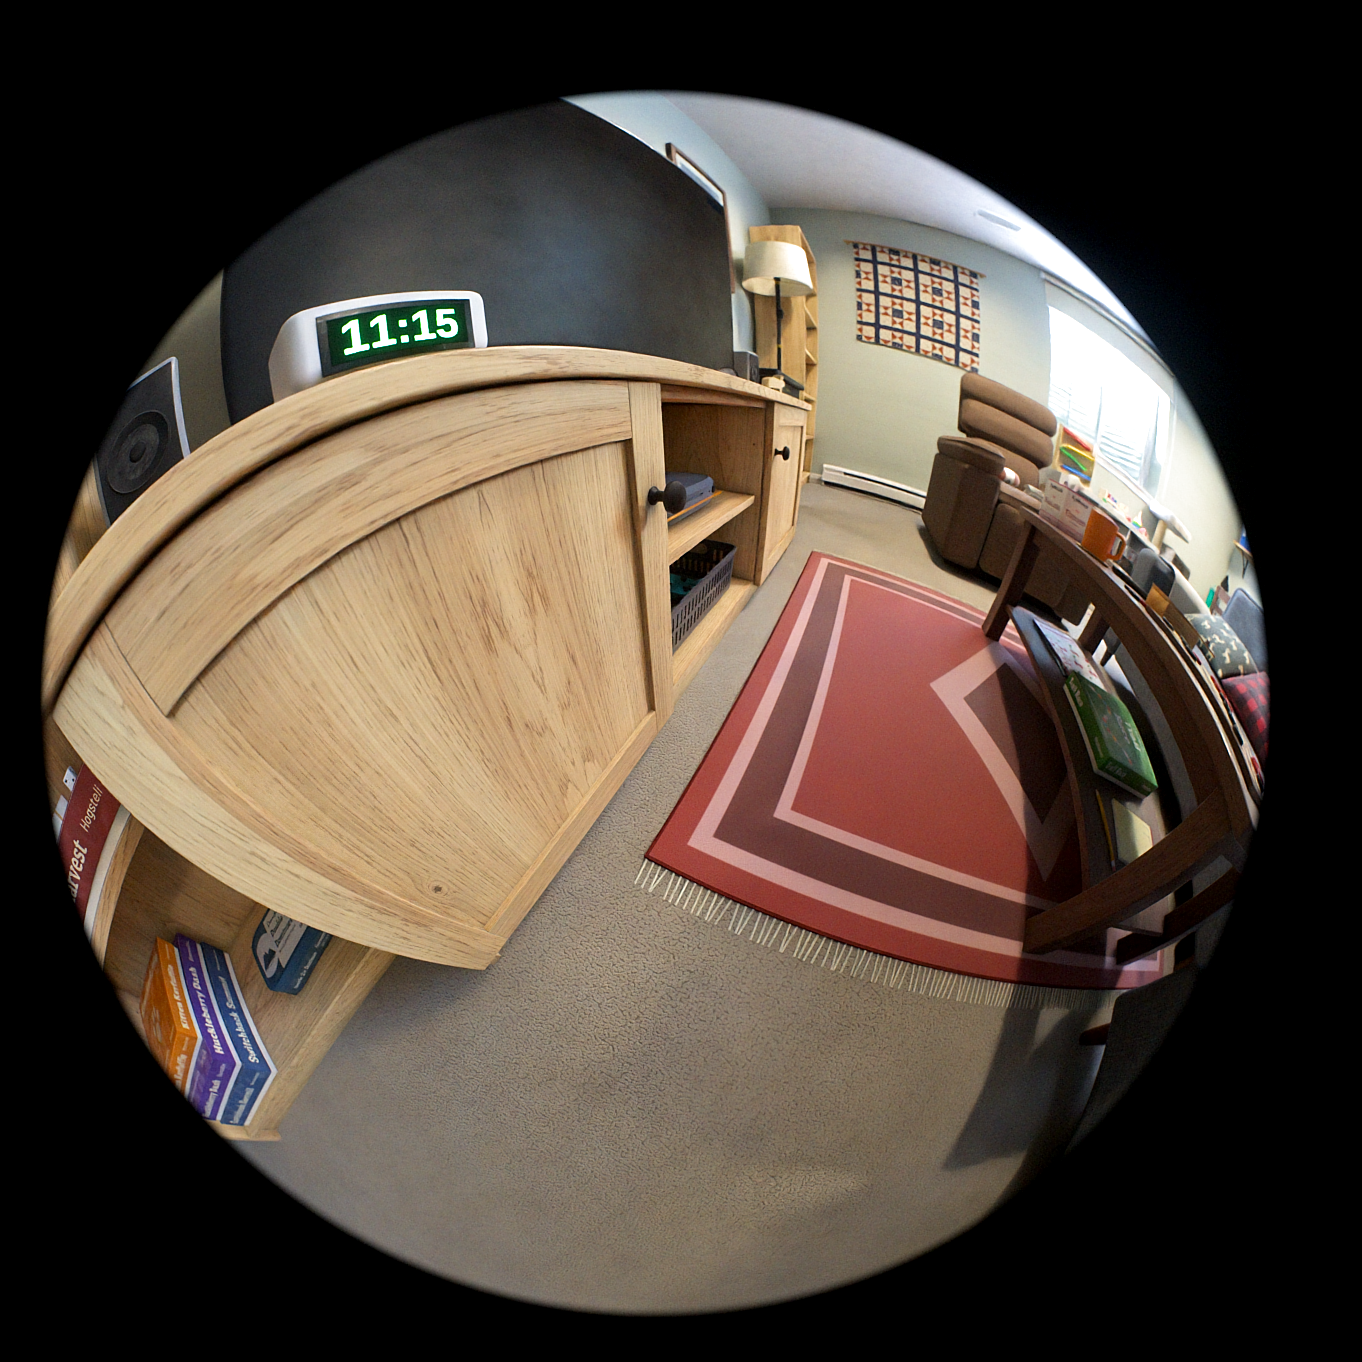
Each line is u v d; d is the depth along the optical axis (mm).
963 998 243
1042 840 359
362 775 157
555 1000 331
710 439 633
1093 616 481
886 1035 247
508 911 325
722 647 784
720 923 399
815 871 428
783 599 923
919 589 975
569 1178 133
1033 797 423
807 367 1492
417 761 194
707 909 414
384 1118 135
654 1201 108
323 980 228
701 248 324
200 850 55
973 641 770
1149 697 344
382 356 81
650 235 232
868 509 1704
